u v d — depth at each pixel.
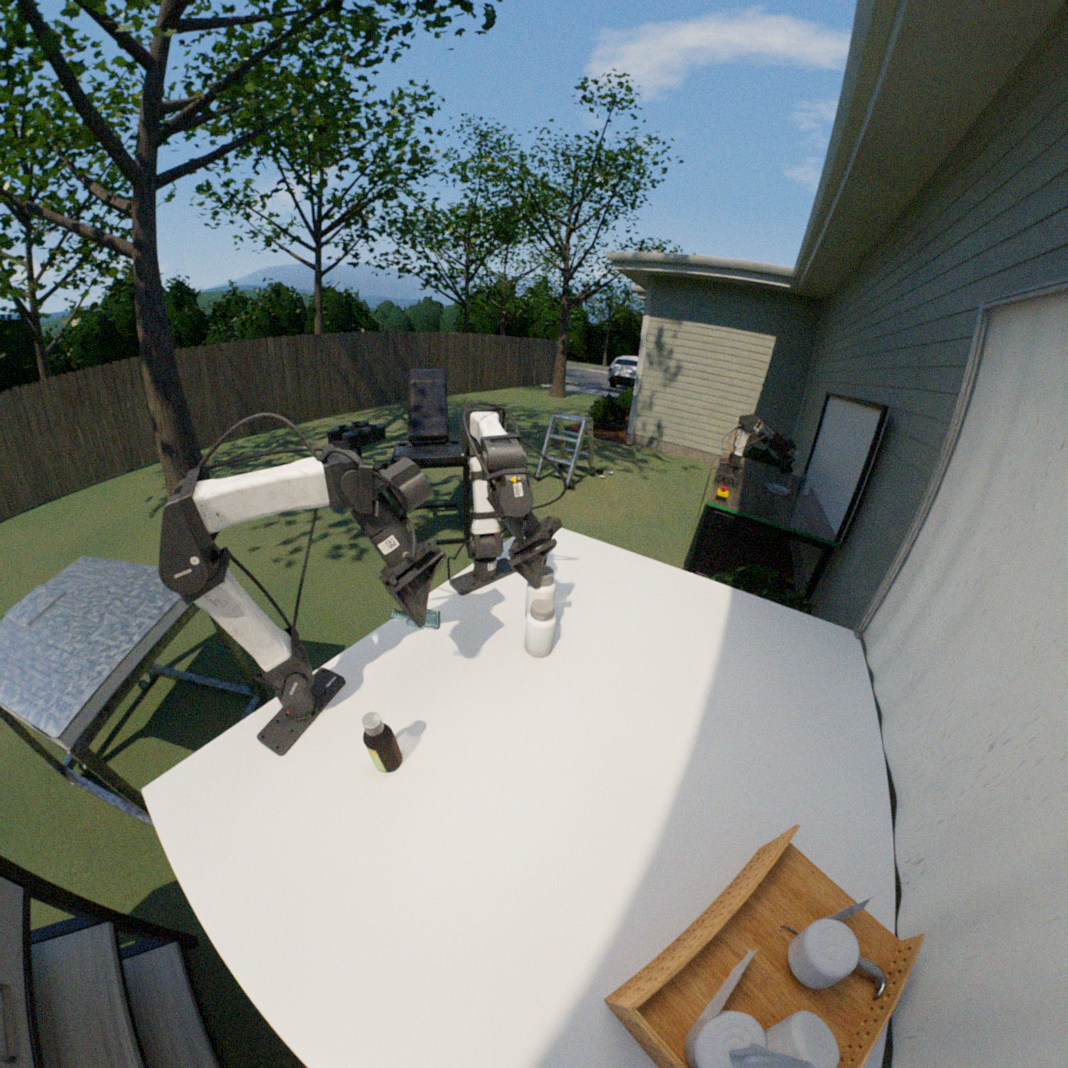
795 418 4.543
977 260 0.590
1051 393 0.242
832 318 3.150
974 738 0.289
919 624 0.549
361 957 0.251
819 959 0.171
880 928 0.198
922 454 1.038
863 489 1.657
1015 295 0.282
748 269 3.747
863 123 0.725
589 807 0.473
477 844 0.413
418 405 2.730
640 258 4.440
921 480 1.021
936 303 0.927
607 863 0.394
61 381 2.628
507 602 0.913
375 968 0.242
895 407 1.356
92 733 0.499
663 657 0.769
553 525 0.689
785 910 0.261
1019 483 0.323
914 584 0.616
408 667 0.700
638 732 0.598
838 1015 0.127
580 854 0.406
